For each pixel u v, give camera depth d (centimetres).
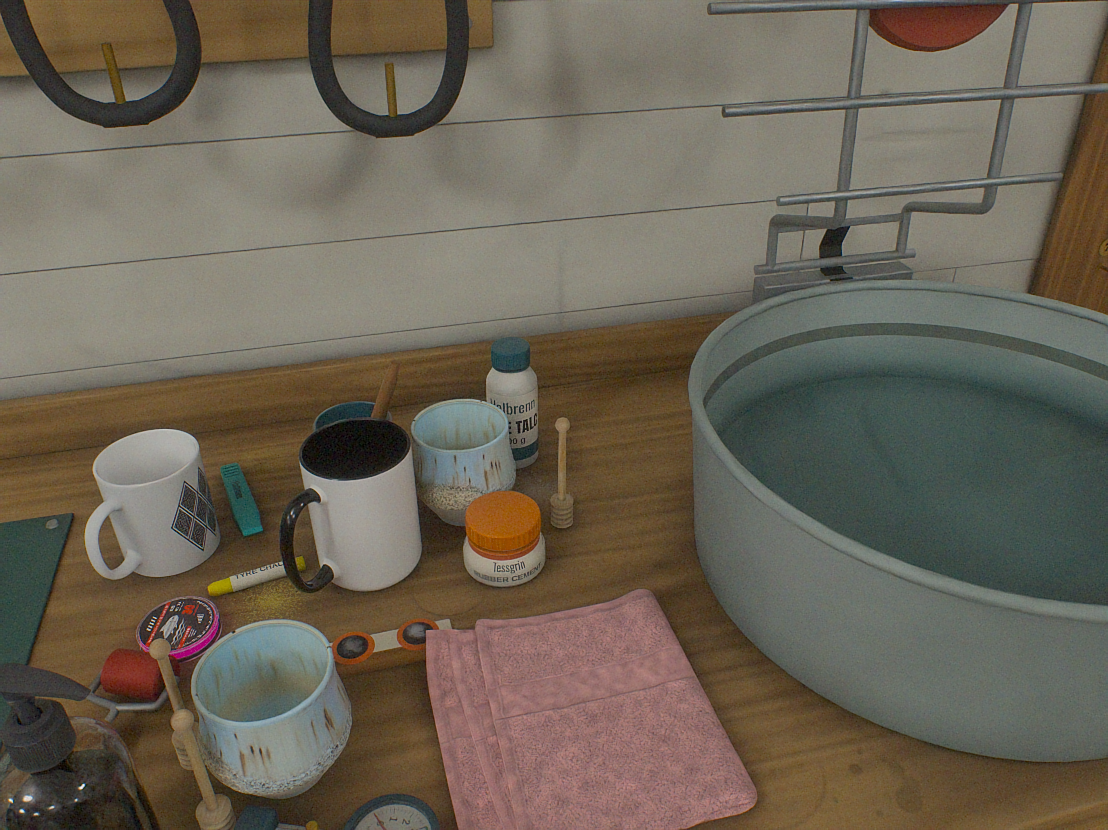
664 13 85.0
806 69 91.4
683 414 95.5
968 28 68.3
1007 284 112.7
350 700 63.6
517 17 82.0
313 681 60.2
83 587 73.5
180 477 71.1
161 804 56.6
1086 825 57.3
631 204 94.5
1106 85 71.6
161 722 62.0
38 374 88.3
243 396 91.9
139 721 62.1
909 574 52.2
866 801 56.6
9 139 76.8
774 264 84.8
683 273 100.4
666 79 88.4
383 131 74.7
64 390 89.7
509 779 56.3
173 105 67.9
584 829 53.0
